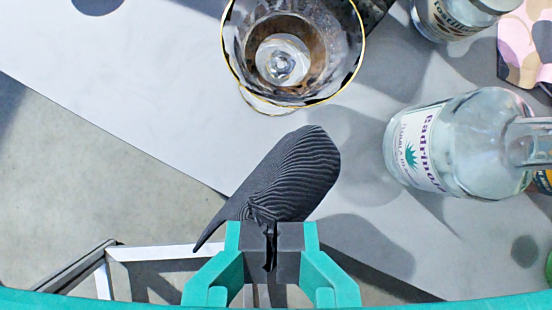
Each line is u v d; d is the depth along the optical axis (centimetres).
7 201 119.5
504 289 44.7
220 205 125.3
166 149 41.7
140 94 41.5
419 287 43.7
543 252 45.1
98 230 122.1
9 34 40.2
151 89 41.6
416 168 34.8
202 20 42.0
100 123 41.1
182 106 41.8
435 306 11.7
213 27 42.1
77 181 121.7
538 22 44.8
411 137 35.0
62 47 40.8
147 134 41.5
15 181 119.8
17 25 40.3
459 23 36.5
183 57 41.9
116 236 122.6
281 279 15.6
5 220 119.4
